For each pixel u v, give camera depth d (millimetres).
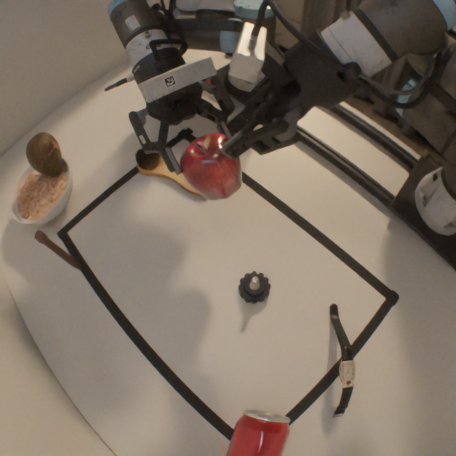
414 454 302
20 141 678
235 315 453
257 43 245
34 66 579
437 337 401
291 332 436
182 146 614
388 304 441
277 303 459
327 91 248
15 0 398
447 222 436
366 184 533
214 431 367
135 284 483
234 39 404
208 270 490
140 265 498
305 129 622
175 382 406
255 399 389
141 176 585
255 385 400
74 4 535
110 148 627
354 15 202
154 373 413
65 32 580
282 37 2076
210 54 780
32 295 475
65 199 514
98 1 579
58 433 274
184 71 318
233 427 369
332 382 392
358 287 460
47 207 511
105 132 653
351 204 533
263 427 309
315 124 629
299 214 528
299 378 400
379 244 493
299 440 351
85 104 715
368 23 195
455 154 362
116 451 344
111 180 585
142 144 375
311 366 408
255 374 408
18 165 634
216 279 482
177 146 615
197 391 399
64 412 335
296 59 245
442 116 360
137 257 505
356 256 486
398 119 1823
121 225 536
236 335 439
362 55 214
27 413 253
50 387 361
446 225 448
